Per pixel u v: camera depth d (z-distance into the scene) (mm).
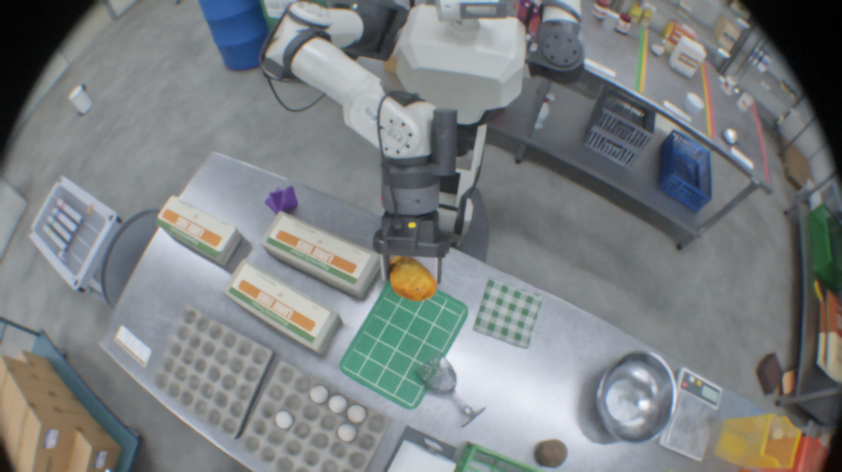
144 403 1760
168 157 2232
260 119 2300
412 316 1003
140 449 1681
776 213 2201
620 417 925
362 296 1002
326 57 483
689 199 1882
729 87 1307
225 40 2137
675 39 1306
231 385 942
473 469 889
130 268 1589
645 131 1609
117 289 1473
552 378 962
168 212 1019
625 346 985
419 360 971
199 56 2579
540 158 2211
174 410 919
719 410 923
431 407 941
